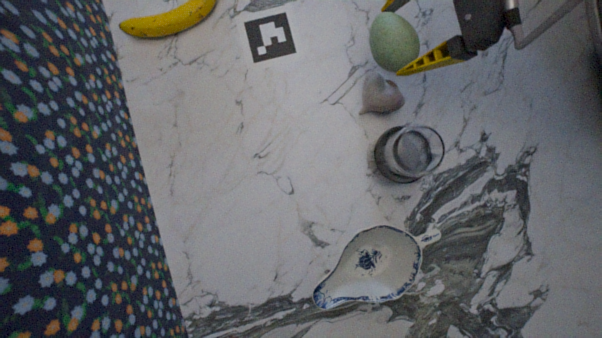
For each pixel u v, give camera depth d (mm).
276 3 510
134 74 504
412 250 454
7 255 247
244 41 507
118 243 376
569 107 504
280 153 498
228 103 502
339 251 491
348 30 509
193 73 504
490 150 500
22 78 308
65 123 339
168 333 429
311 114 502
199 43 507
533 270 491
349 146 499
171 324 444
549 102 504
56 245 284
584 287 490
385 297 444
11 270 247
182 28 492
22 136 285
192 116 501
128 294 366
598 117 503
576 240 494
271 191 495
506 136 501
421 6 511
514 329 486
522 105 504
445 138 501
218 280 488
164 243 491
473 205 496
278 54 506
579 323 488
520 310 488
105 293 328
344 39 508
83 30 428
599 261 492
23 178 273
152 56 505
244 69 505
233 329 485
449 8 511
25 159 280
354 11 510
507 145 501
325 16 510
